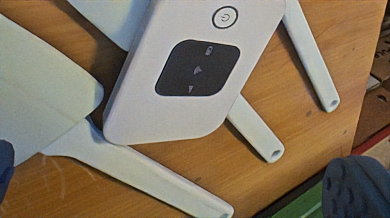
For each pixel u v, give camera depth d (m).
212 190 0.203
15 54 0.100
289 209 0.246
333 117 0.268
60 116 0.114
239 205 0.231
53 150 0.119
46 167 0.128
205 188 0.198
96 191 0.148
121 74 0.118
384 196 0.051
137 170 0.149
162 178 0.161
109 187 0.151
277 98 0.207
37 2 0.104
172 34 0.113
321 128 0.263
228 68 0.139
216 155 0.192
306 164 0.272
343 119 0.282
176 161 0.173
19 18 0.102
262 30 0.138
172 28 0.112
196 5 0.112
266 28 0.139
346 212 0.055
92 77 0.120
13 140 0.109
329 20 0.209
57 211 0.139
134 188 0.161
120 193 0.157
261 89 0.193
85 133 0.124
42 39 0.109
